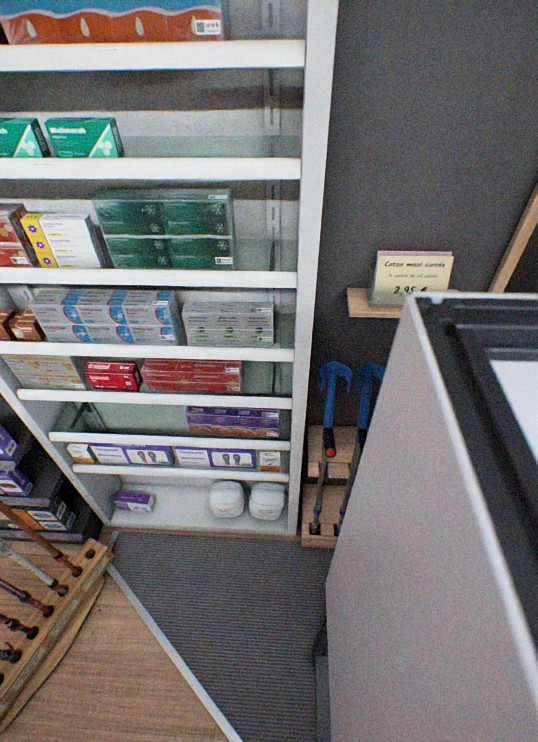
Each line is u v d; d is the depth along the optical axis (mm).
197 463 1476
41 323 1004
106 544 1823
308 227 740
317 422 1535
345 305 1124
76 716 1403
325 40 544
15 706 1410
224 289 1086
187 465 1492
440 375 274
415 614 293
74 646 1549
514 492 221
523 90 742
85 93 772
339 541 715
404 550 325
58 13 568
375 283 986
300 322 906
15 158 702
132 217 789
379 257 956
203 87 753
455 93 751
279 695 1428
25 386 1196
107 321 989
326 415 1244
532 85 735
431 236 960
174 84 752
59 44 579
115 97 773
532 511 206
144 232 811
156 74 742
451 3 663
